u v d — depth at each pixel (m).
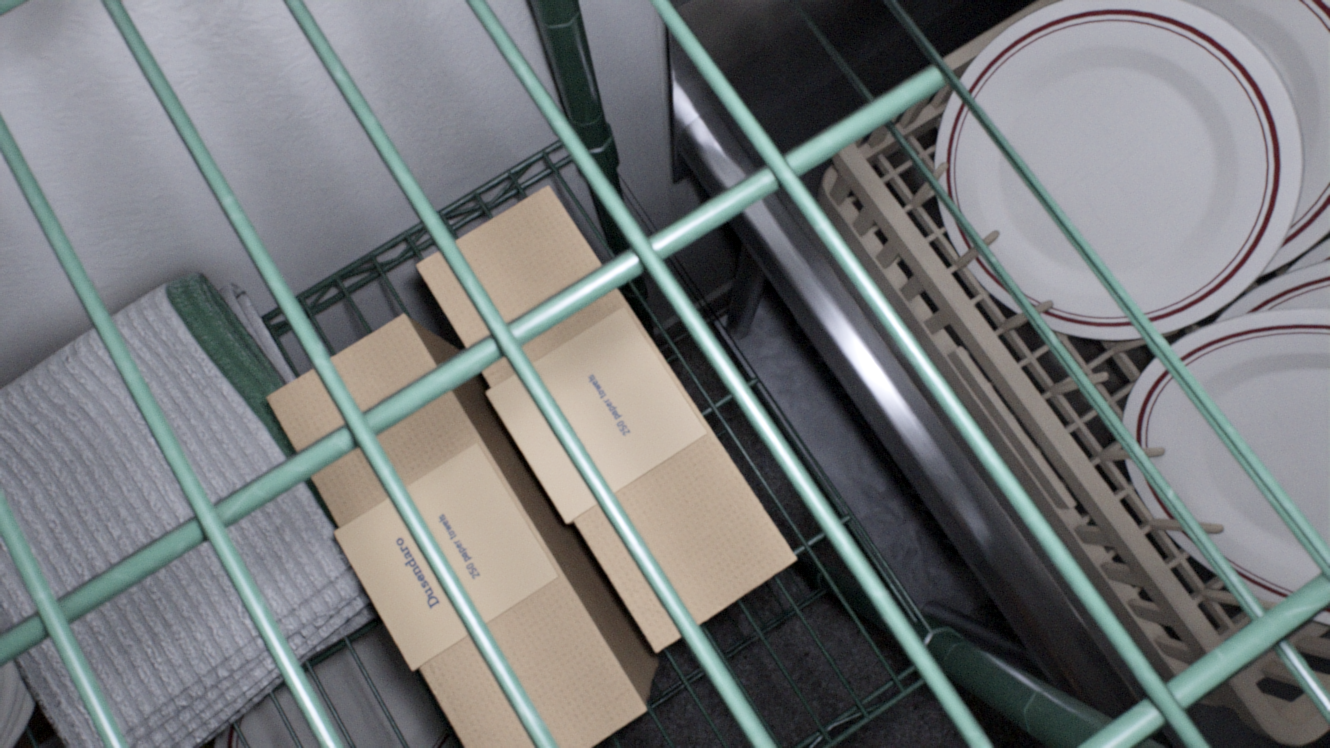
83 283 0.122
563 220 0.383
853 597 0.659
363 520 0.357
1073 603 0.549
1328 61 0.404
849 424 1.187
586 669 0.346
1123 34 0.426
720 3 0.423
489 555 0.354
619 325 0.373
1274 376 0.452
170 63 0.324
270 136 0.395
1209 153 0.427
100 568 0.416
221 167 0.395
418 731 0.761
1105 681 0.469
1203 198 0.440
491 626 0.350
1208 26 0.390
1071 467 0.469
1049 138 0.497
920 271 0.499
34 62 0.290
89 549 0.418
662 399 0.366
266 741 0.759
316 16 0.346
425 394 0.122
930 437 0.496
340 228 0.507
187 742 0.407
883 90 0.619
